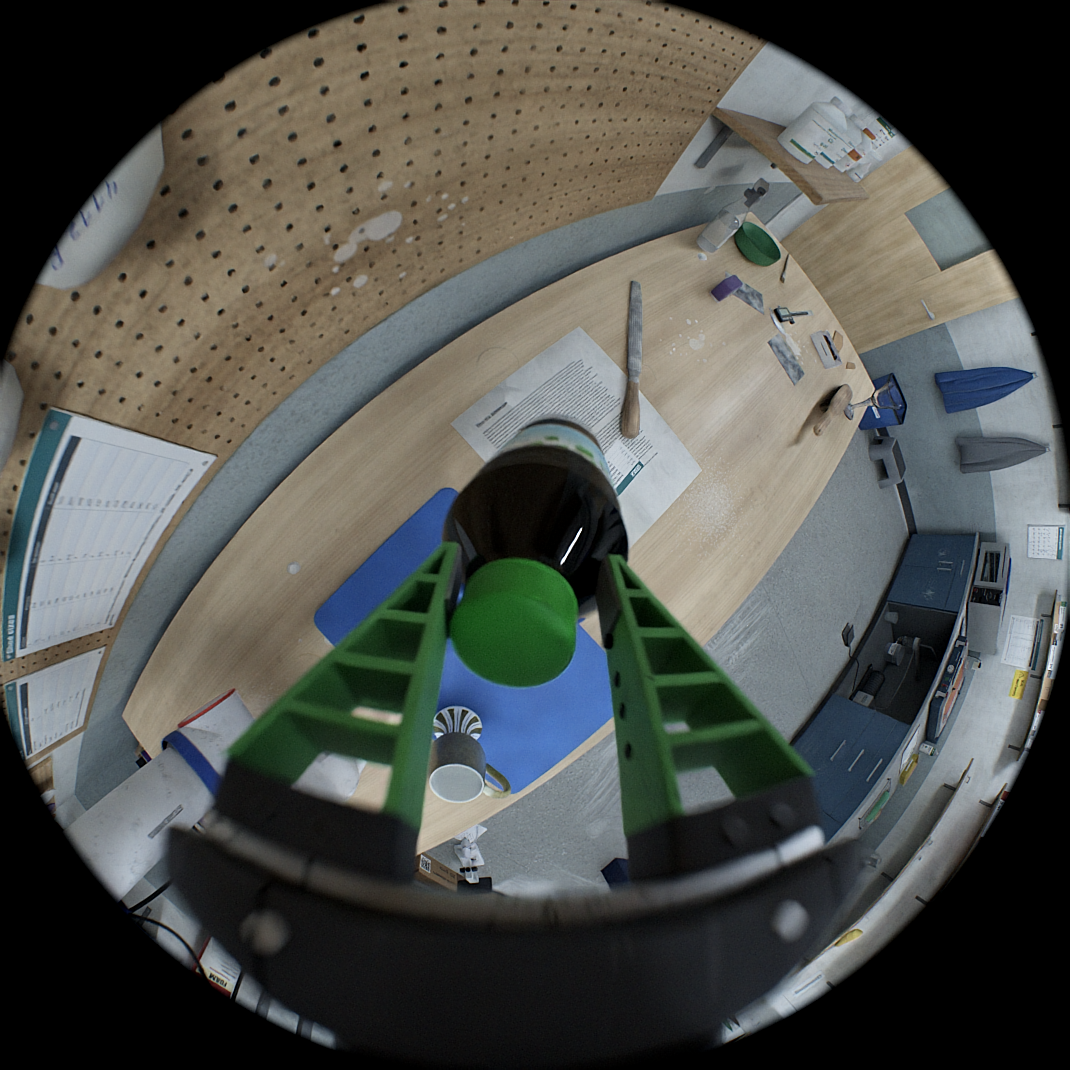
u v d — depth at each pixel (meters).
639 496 0.572
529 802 1.483
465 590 0.089
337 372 0.406
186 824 0.172
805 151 0.167
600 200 0.348
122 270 0.061
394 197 0.188
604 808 1.545
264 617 0.487
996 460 0.763
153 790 0.158
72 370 0.068
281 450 0.451
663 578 0.582
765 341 0.619
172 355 0.153
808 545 1.702
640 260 0.572
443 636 0.084
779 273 0.637
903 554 1.924
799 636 1.710
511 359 0.539
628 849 0.051
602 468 0.142
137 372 0.130
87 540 0.158
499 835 1.465
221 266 0.131
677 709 0.072
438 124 0.131
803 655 1.724
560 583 0.087
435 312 0.446
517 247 0.406
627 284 0.567
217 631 0.470
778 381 0.623
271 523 0.488
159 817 0.140
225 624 0.473
